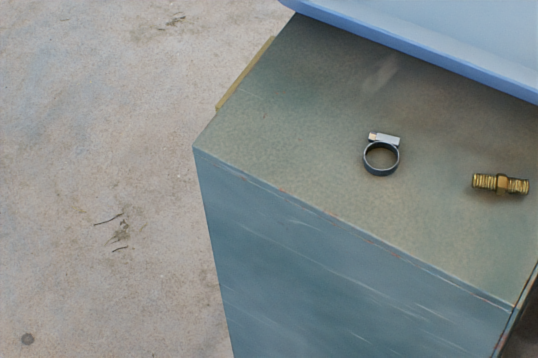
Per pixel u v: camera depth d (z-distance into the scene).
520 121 0.783
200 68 2.115
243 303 1.017
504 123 0.783
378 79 0.812
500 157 0.765
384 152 0.772
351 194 0.751
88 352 1.758
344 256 0.786
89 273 1.848
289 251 0.841
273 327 1.024
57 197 1.946
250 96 0.808
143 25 2.193
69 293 1.826
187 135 2.018
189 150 1.996
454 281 0.714
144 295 1.818
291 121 0.792
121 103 2.071
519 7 0.847
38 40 2.184
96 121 2.048
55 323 1.792
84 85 2.103
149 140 2.015
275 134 0.785
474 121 0.785
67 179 1.969
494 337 0.750
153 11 2.216
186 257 1.860
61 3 2.245
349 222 0.738
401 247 0.724
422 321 0.802
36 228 1.908
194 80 2.097
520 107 0.791
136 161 1.987
